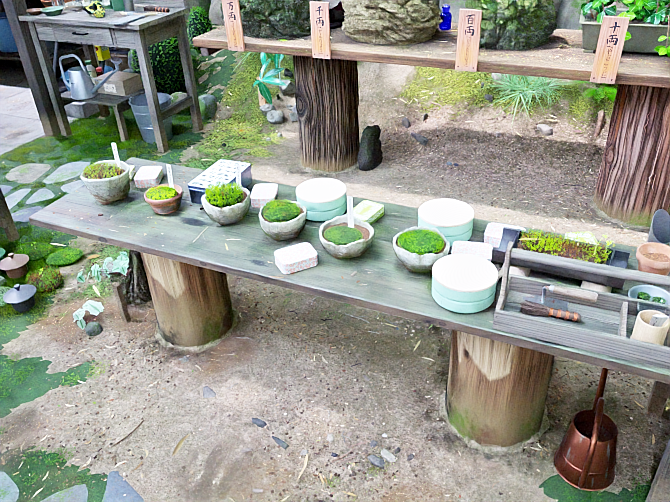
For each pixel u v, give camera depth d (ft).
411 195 9.689
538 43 8.422
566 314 4.396
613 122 8.433
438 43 8.798
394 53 8.445
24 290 7.468
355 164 10.650
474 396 5.300
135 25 10.154
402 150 11.223
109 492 5.298
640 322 4.019
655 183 8.232
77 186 10.433
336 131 10.091
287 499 5.183
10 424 6.010
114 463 5.565
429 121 11.325
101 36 10.673
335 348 6.746
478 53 8.277
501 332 4.398
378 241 5.498
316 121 10.024
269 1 9.043
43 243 8.778
